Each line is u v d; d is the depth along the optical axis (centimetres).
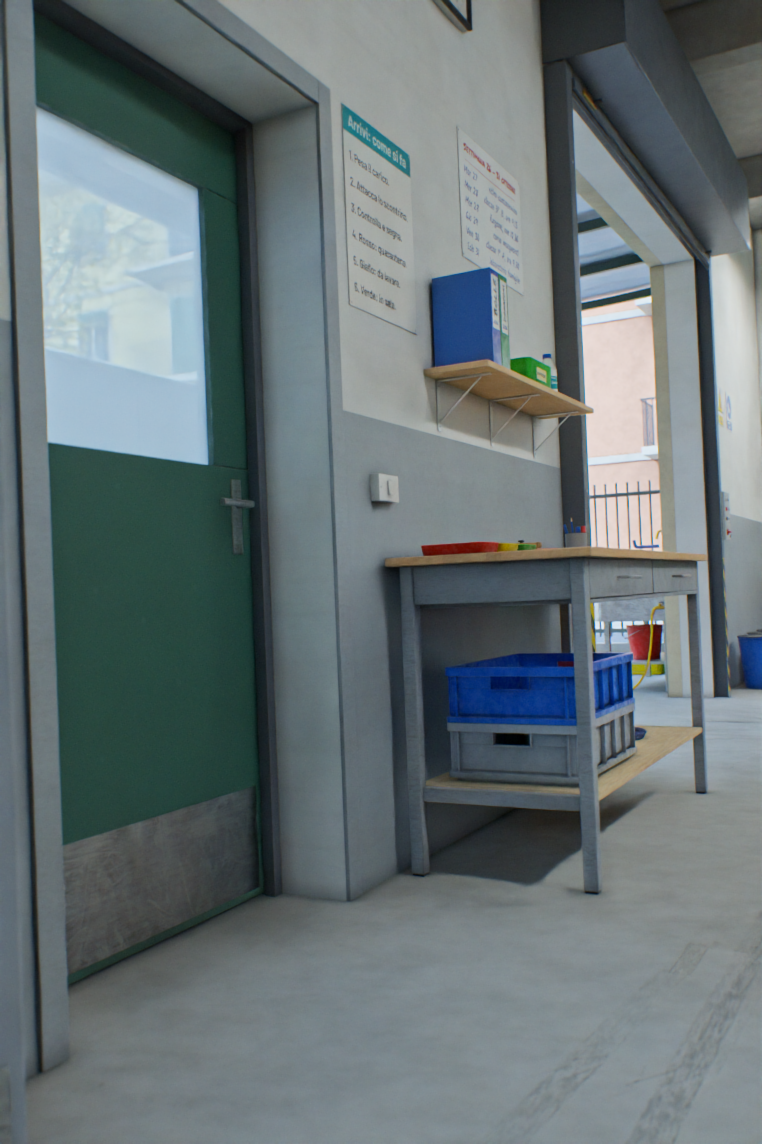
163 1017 202.8
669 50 504.6
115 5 228.0
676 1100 162.3
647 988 207.5
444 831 328.8
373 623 293.7
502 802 284.9
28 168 186.3
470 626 353.7
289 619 282.6
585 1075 171.7
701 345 723.7
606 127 492.4
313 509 278.8
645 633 788.5
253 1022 198.6
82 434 232.8
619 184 578.6
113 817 233.6
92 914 226.5
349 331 289.0
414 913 262.0
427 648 323.6
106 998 213.7
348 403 286.8
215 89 267.3
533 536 412.2
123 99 246.7
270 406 285.1
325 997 209.6
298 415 280.8
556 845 325.0
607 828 344.9
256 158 286.8
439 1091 168.3
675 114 510.6
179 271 265.4
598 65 449.1
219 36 242.2
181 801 254.4
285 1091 170.4
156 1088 173.3
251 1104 166.5
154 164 257.4
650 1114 158.3
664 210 599.9
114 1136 158.2
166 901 247.8
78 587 227.1
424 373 329.4
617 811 370.0
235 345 282.2
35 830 181.2
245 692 279.4
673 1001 200.6
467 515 355.5
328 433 276.4
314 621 278.8
